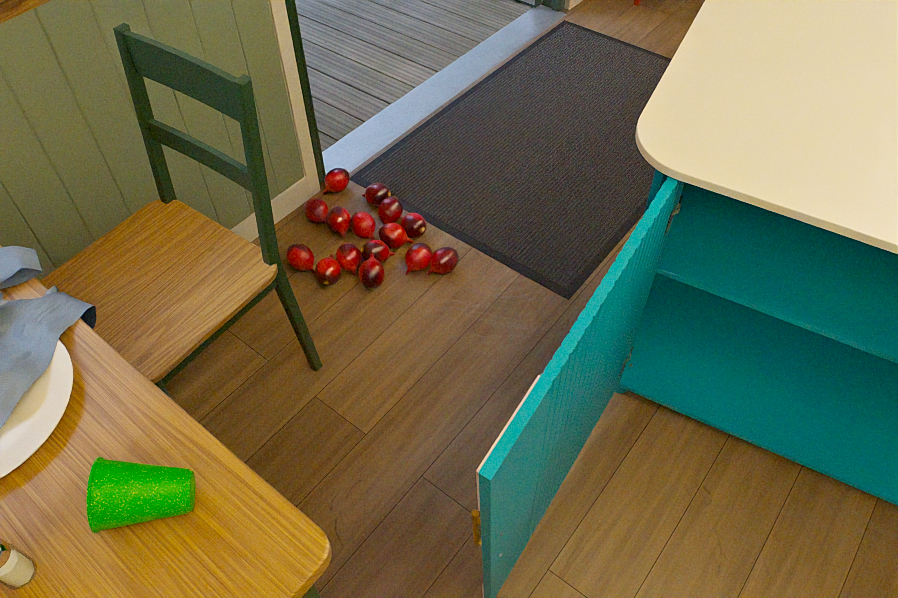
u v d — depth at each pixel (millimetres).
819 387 1660
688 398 1666
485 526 959
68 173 1512
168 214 1540
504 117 2524
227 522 771
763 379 1683
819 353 1714
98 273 1424
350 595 1433
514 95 2621
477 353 1839
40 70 1349
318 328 1898
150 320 1341
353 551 1494
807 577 1441
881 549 1475
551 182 2283
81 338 944
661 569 1460
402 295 1974
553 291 1976
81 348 932
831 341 1732
